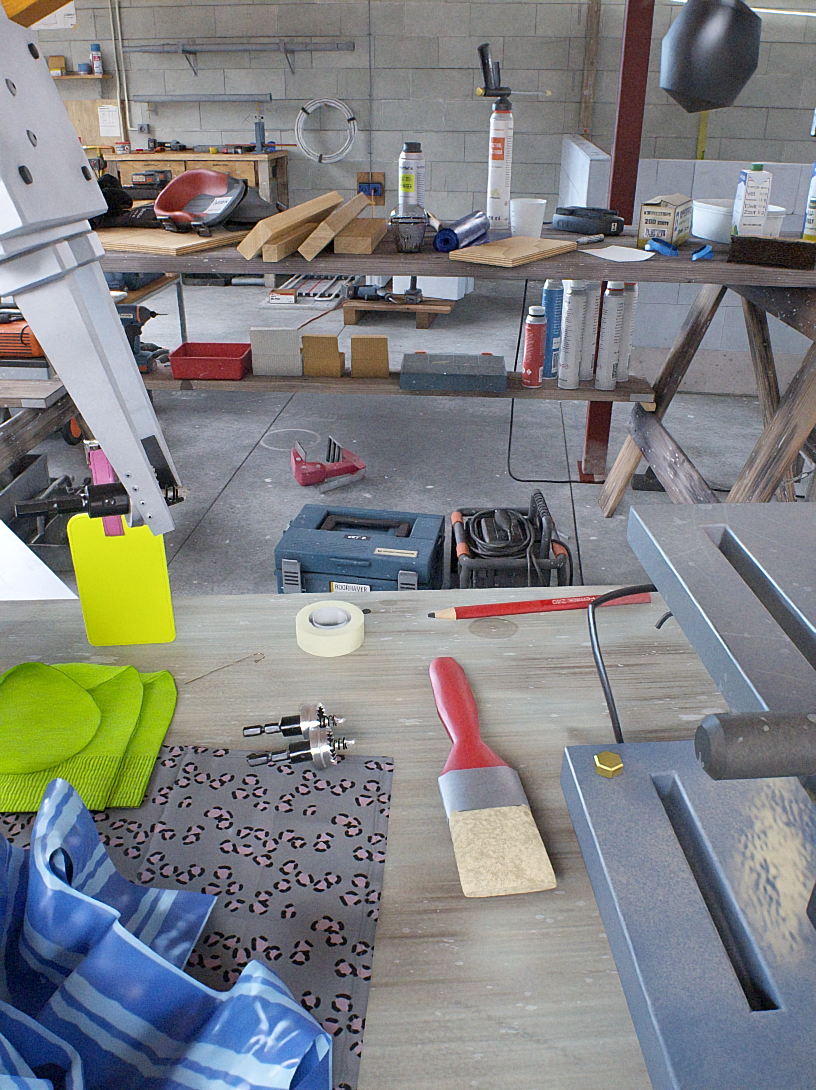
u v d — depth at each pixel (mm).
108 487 367
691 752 555
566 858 519
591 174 3740
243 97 6082
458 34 5862
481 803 537
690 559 396
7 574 1106
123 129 6359
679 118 5936
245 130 6291
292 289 5700
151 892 490
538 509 2191
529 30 5802
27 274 306
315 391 2822
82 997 397
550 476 3223
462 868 496
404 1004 434
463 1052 411
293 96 6153
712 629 346
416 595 790
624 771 540
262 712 640
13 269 305
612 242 2321
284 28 5961
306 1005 432
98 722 610
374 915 481
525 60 5887
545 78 5923
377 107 6126
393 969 452
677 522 429
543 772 586
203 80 6168
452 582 2457
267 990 382
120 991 400
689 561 394
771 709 300
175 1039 403
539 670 689
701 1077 368
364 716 637
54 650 708
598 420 3114
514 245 2137
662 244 2181
